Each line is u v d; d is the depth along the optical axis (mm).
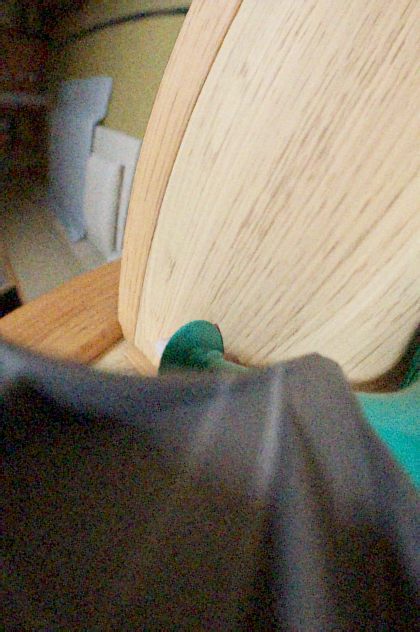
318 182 51
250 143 56
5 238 953
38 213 1327
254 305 90
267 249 74
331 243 58
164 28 382
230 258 85
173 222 92
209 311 107
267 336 93
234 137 57
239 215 73
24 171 1587
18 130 1106
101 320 161
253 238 75
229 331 106
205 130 60
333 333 73
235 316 99
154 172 81
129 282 135
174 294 116
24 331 110
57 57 614
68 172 1090
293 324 83
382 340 60
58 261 1165
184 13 313
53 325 130
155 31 400
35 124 1147
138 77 592
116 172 829
